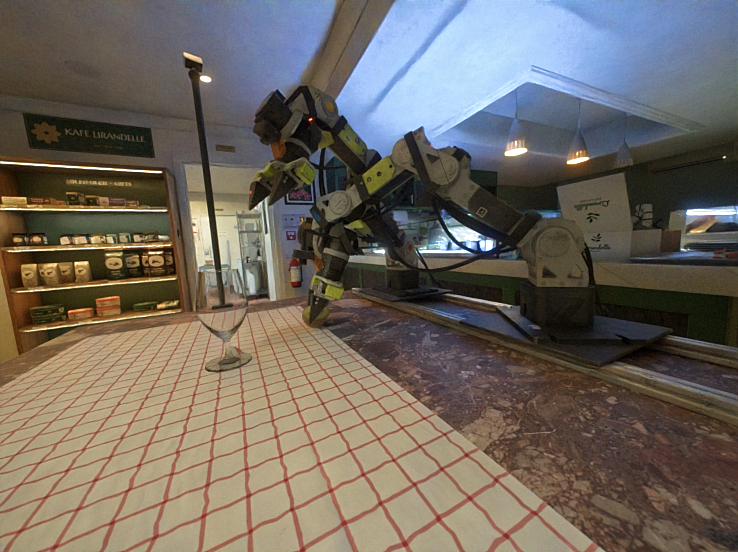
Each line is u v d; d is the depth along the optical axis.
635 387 0.281
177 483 0.198
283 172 0.454
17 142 2.400
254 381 0.345
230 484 0.195
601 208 0.942
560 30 1.468
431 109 2.241
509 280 1.171
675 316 0.736
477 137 2.991
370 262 2.428
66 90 2.267
